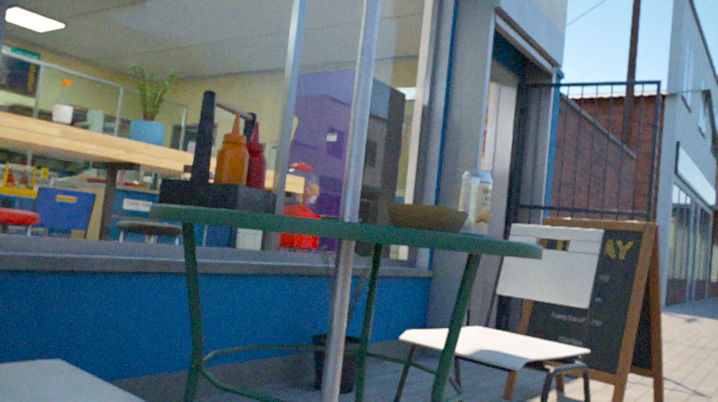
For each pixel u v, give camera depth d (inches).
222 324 100.30
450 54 161.25
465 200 52.10
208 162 46.84
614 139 310.55
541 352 65.52
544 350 67.11
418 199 158.13
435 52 161.55
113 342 84.08
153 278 88.88
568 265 75.99
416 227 41.06
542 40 182.77
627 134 477.92
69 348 78.91
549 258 78.05
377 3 51.88
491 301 81.19
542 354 64.20
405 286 148.20
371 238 35.58
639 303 106.76
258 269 104.72
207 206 46.54
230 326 101.78
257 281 106.46
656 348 114.26
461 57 160.45
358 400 60.57
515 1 163.98
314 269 117.18
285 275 112.36
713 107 641.17
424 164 159.76
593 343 109.89
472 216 51.63
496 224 198.58
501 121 201.59
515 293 79.37
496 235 198.16
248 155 48.56
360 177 51.11
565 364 67.50
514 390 117.31
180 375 93.79
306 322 118.01
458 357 69.25
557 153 239.40
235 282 102.21
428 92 159.97
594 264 73.84
